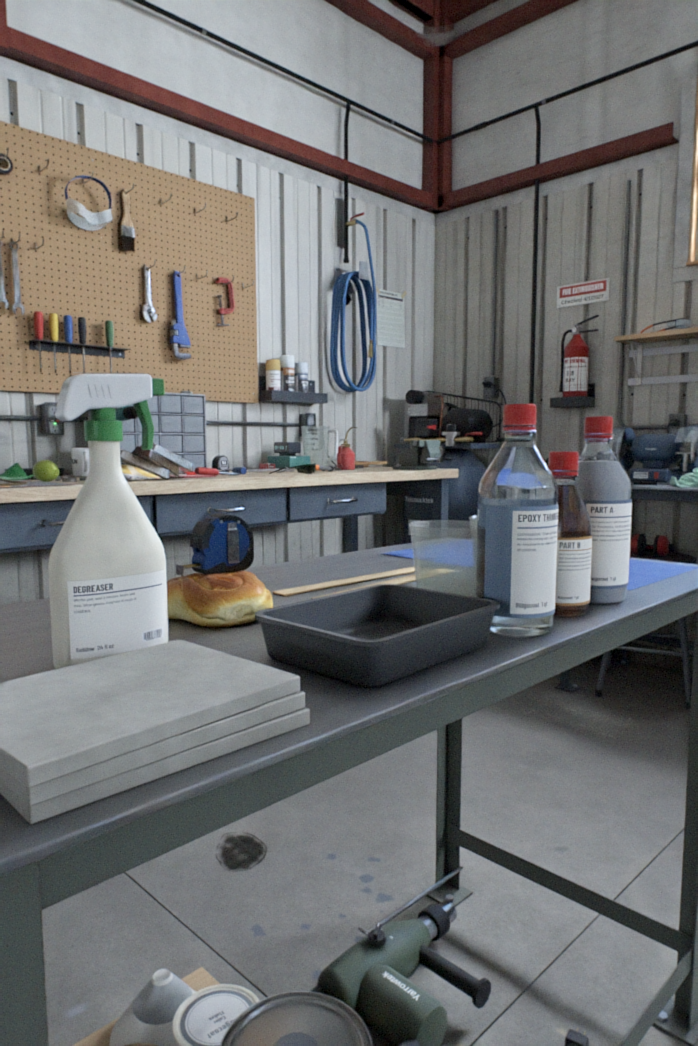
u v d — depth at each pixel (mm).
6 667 655
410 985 1193
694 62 2897
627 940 1441
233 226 2939
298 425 3281
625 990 1309
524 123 3465
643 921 1285
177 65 2745
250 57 2969
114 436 635
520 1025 1231
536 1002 1281
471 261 3737
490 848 1516
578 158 3218
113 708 454
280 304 3199
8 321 2349
